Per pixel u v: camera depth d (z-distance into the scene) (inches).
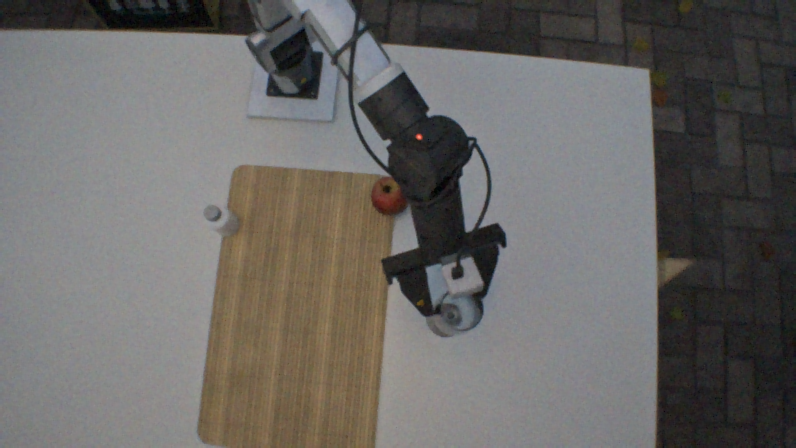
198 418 31.81
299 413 31.97
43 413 31.82
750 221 66.78
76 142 35.72
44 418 31.75
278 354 32.71
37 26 71.95
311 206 34.73
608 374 32.78
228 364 32.54
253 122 36.11
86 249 34.13
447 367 32.81
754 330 63.75
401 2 73.07
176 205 34.82
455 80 36.91
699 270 65.34
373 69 20.65
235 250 34.06
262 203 34.74
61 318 33.13
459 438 31.91
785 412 61.57
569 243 34.54
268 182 35.04
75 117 36.12
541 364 32.89
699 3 73.69
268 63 30.65
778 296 64.71
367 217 34.61
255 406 32.02
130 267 33.91
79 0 73.03
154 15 68.27
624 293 33.88
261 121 36.13
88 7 66.28
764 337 63.56
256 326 33.06
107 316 33.21
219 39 37.46
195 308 33.41
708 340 63.48
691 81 71.10
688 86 70.73
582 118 36.42
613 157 35.84
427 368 32.79
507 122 36.29
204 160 35.50
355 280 33.74
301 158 35.59
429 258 24.56
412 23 72.26
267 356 32.68
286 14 27.70
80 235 34.32
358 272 33.85
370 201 34.84
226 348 32.75
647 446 31.84
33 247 34.11
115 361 32.62
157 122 36.07
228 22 72.09
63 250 34.09
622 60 71.41
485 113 36.41
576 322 33.46
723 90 70.60
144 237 34.34
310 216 34.59
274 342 32.86
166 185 35.11
